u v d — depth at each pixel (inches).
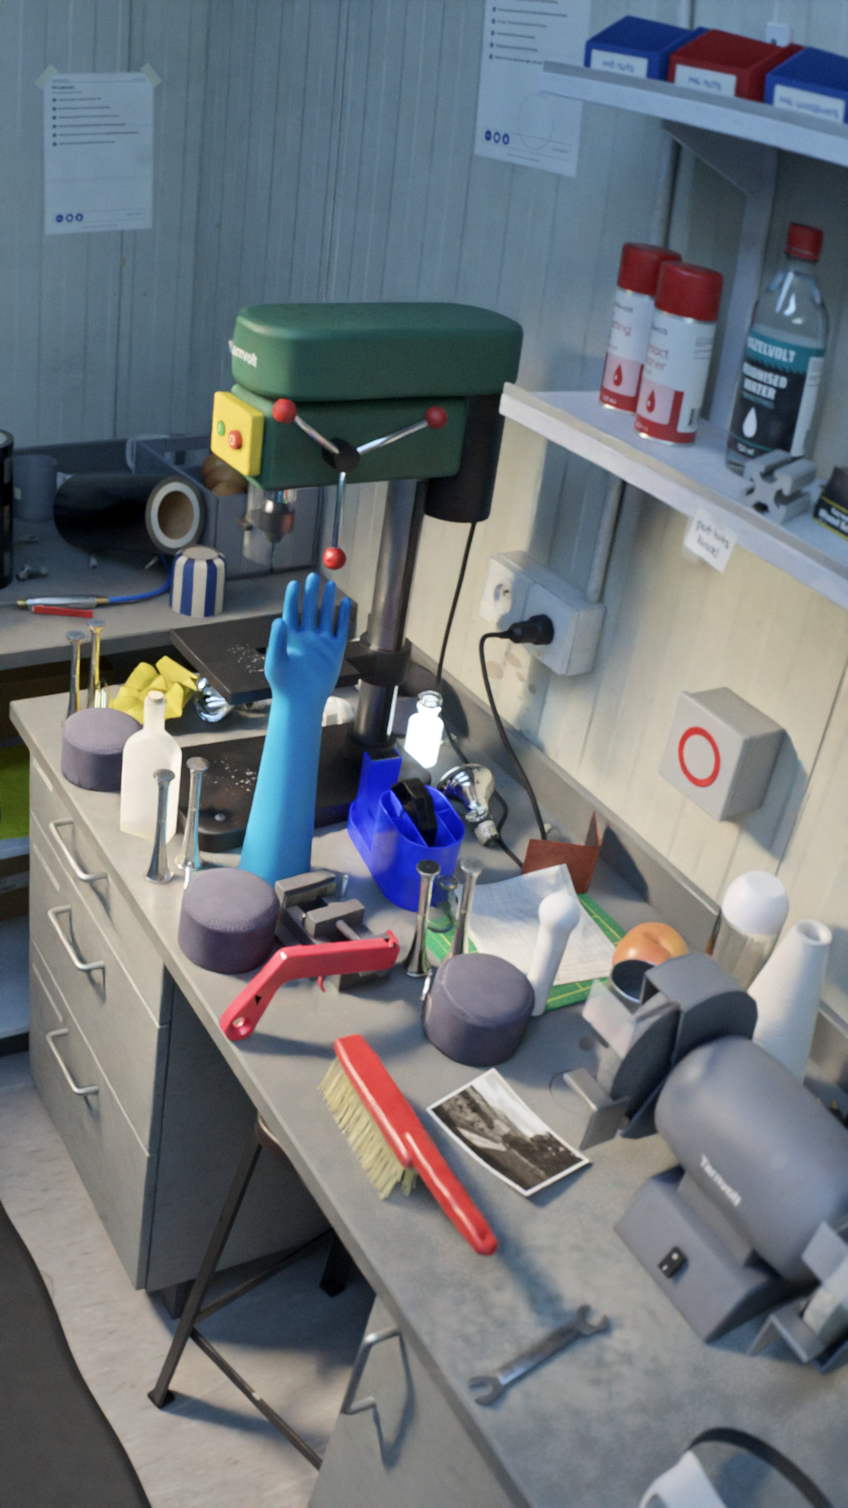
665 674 57.18
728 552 41.42
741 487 43.74
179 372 99.57
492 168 61.26
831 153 33.23
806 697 49.22
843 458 45.07
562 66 43.50
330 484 56.33
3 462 77.37
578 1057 50.80
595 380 57.87
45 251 90.81
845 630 46.64
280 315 53.49
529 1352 38.76
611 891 60.39
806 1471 34.06
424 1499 43.14
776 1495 33.47
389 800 59.94
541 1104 48.59
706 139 43.14
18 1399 71.57
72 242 91.16
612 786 62.00
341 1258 77.50
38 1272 79.51
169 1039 63.55
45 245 90.57
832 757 48.33
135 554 87.07
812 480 41.38
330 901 57.45
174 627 77.96
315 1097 48.86
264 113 81.08
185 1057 64.45
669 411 46.55
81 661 97.62
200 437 90.79
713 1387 37.26
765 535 39.80
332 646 53.35
